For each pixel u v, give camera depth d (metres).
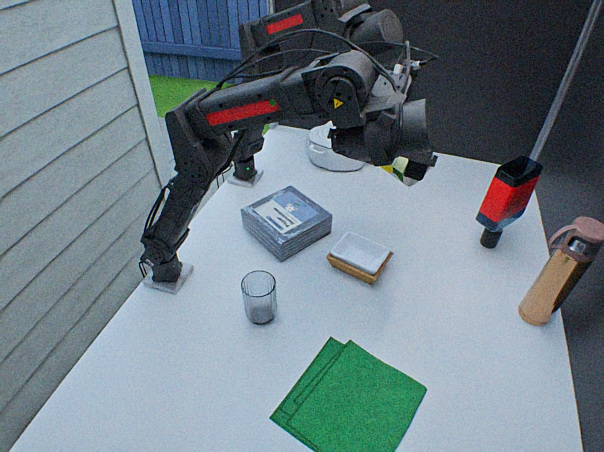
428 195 1.091
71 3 1.081
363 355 0.703
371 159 0.463
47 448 0.566
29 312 1.190
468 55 1.050
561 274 0.662
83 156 1.283
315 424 0.608
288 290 0.826
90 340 1.505
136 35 1.366
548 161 1.056
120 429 0.597
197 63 3.856
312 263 0.886
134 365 0.684
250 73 0.830
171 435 0.594
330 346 0.721
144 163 1.611
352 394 0.647
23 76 0.998
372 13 0.615
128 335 0.732
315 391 0.650
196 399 0.641
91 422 0.602
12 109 0.989
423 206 1.053
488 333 0.749
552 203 0.966
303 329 0.753
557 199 0.939
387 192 1.098
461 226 0.992
